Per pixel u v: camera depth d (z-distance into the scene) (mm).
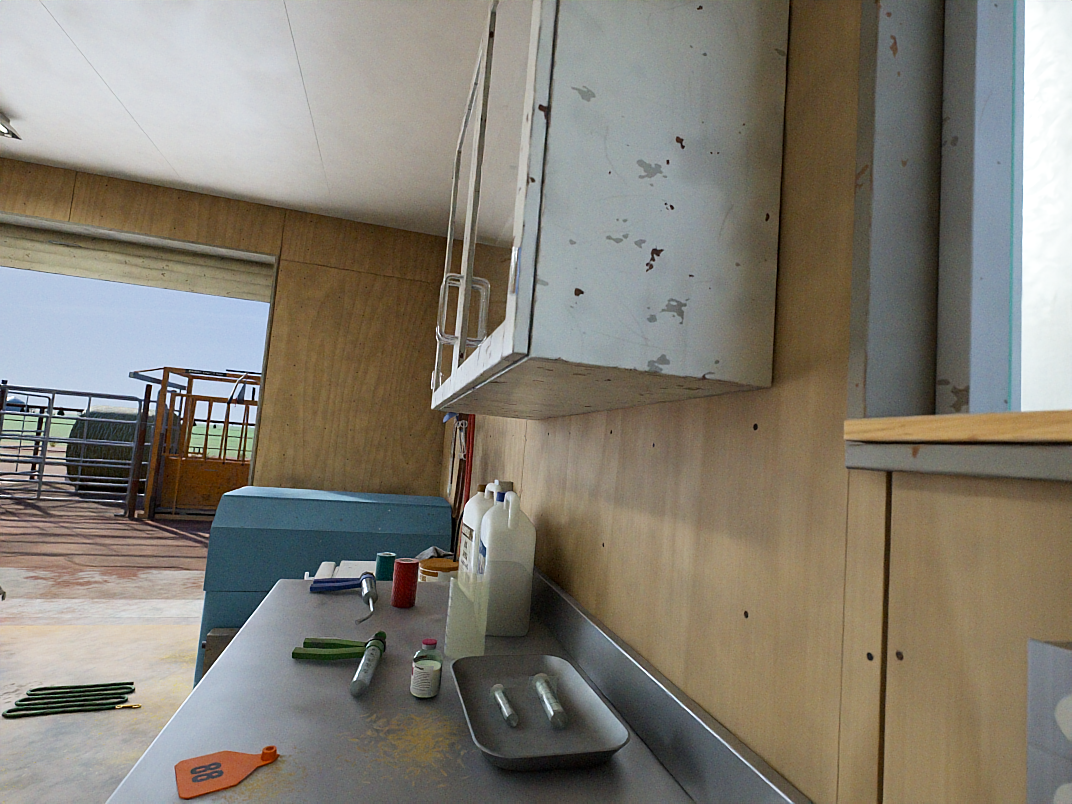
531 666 915
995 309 463
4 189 3332
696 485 707
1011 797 335
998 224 470
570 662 985
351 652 900
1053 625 323
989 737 350
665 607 752
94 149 3145
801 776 494
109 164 3316
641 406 886
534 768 632
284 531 2582
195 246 3635
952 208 480
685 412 751
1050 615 325
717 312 566
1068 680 276
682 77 570
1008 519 352
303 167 3158
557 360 517
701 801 593
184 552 5397
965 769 362
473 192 962
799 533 526
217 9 2013
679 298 555
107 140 3031
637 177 549
